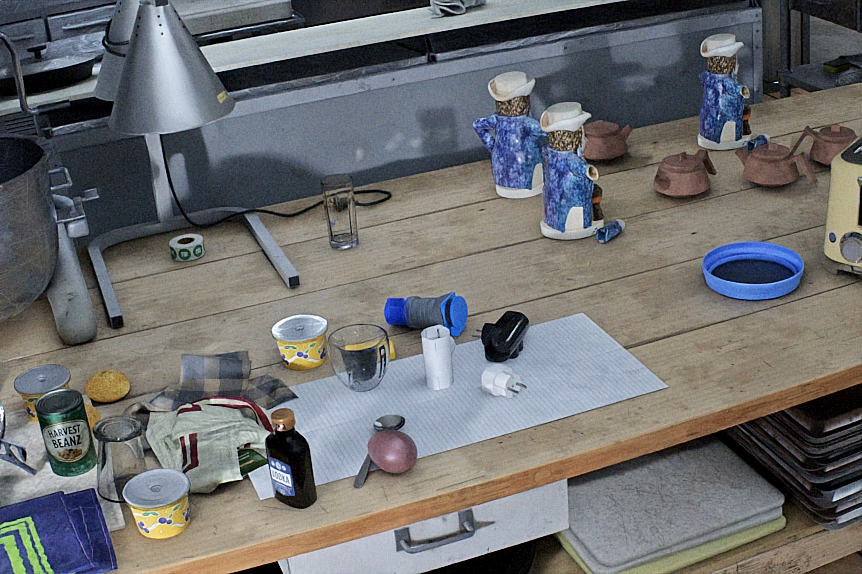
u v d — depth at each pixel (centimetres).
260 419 185.6
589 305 214.6
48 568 156.4
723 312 207.0
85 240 279.3
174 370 207.3
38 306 235.7
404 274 233.6
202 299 231.9
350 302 224.9
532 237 243.5
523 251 237.9
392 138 295.5
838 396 220.0
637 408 182.4
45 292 241.5
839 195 209.6
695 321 205.2
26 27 566.3
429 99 295.2
